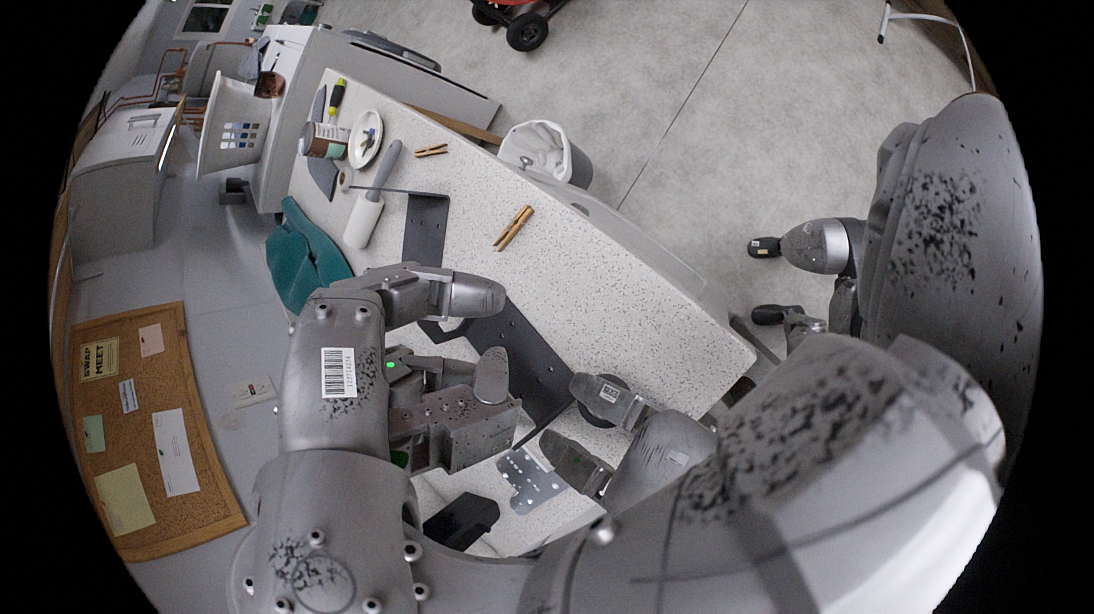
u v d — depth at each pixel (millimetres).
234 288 692
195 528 236
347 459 67
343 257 638
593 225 376
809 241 437
